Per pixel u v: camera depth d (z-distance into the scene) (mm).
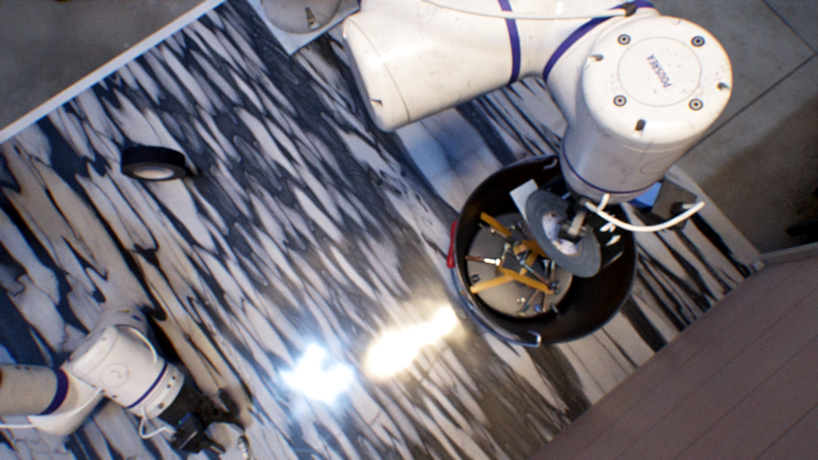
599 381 1048
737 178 1991
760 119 2041
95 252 1120
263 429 1037
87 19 2181
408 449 1025
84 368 817
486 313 917
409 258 1107
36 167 1164
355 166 1154
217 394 971
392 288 1094
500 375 1053
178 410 910
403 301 1088
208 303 1093
